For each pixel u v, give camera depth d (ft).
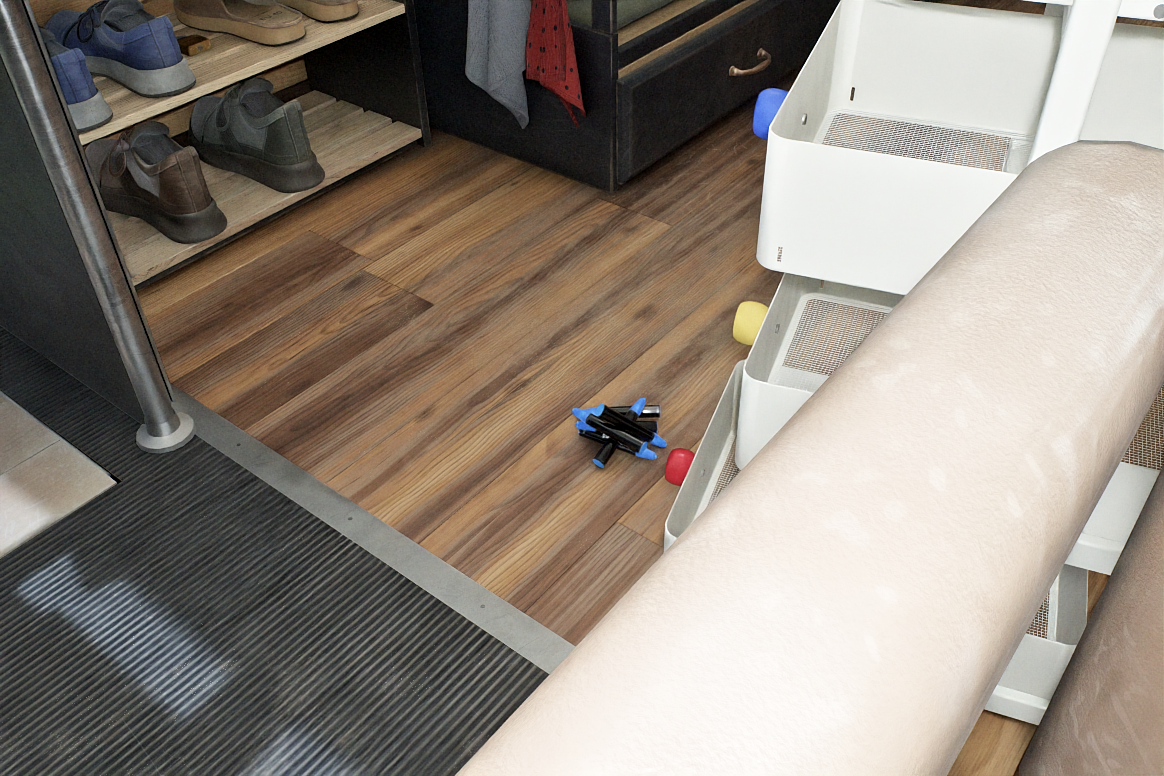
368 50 5.858
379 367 4.435
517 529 3.703
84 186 3.403
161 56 4.512
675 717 0.419
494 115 5.791
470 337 4.587
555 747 0.418
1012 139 2.650
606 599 3.454
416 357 4.483
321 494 3.849
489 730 3.087
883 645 0.455
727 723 0.417
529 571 3.553
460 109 5.944
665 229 5.257
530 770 0.411
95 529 3.742
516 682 3.213
